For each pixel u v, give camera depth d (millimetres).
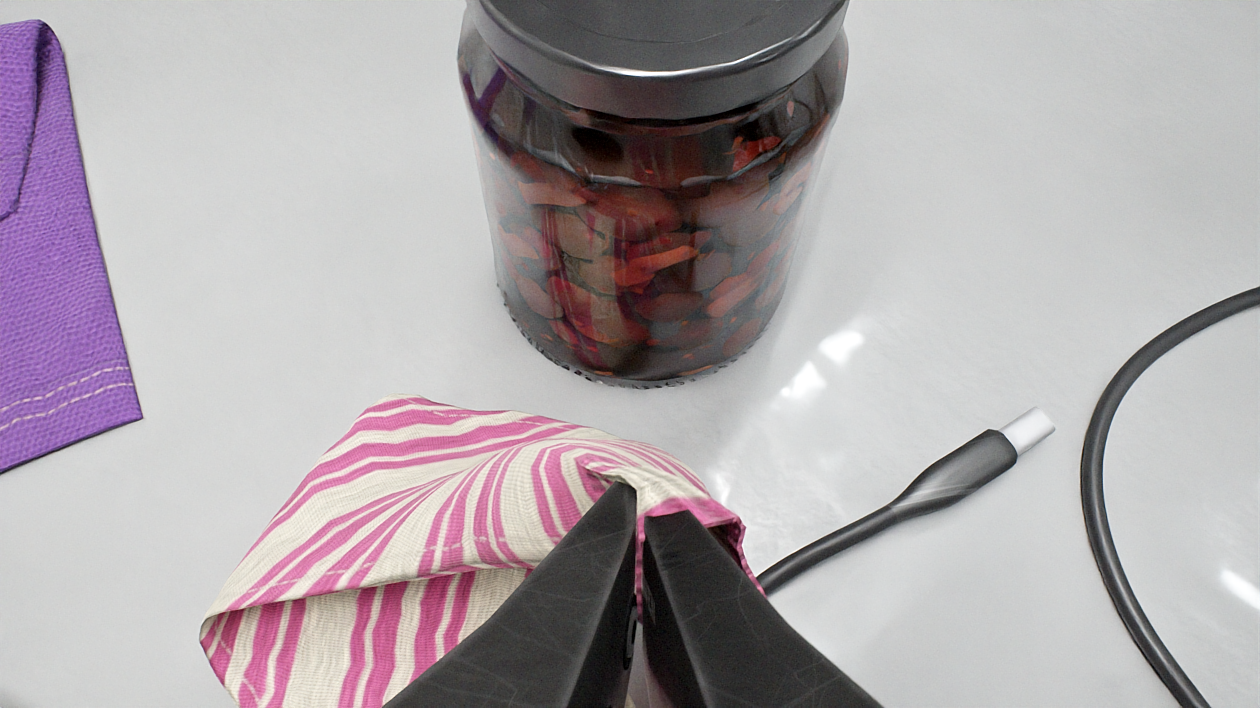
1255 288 258
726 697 78
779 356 253
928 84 293
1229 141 285
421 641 217
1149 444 243
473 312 259
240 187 276
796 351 254
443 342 255
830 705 78
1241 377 251
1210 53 300
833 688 80
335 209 273
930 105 289
